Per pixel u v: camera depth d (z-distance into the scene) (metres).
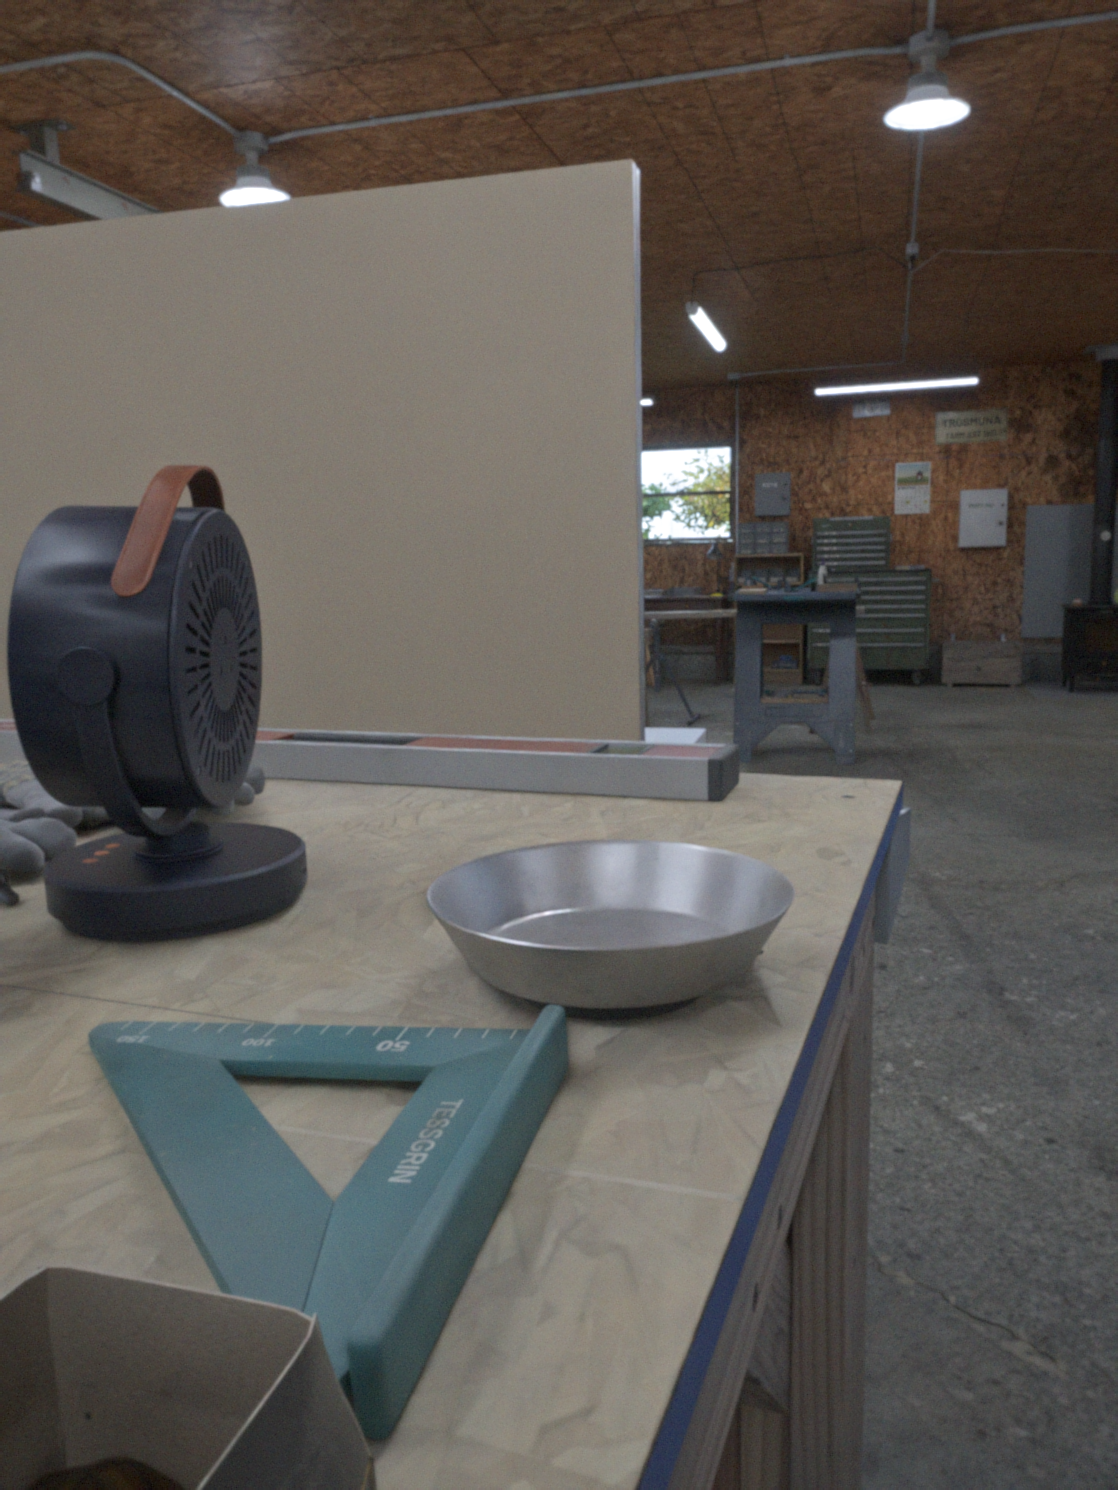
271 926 0.545
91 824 0.755
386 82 3.376
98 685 0.478
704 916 0.499
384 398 1.606
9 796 0.795
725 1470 0.816
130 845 0.590
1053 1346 1.596
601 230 1.492
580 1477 0.215
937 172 4.311
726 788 0.802
